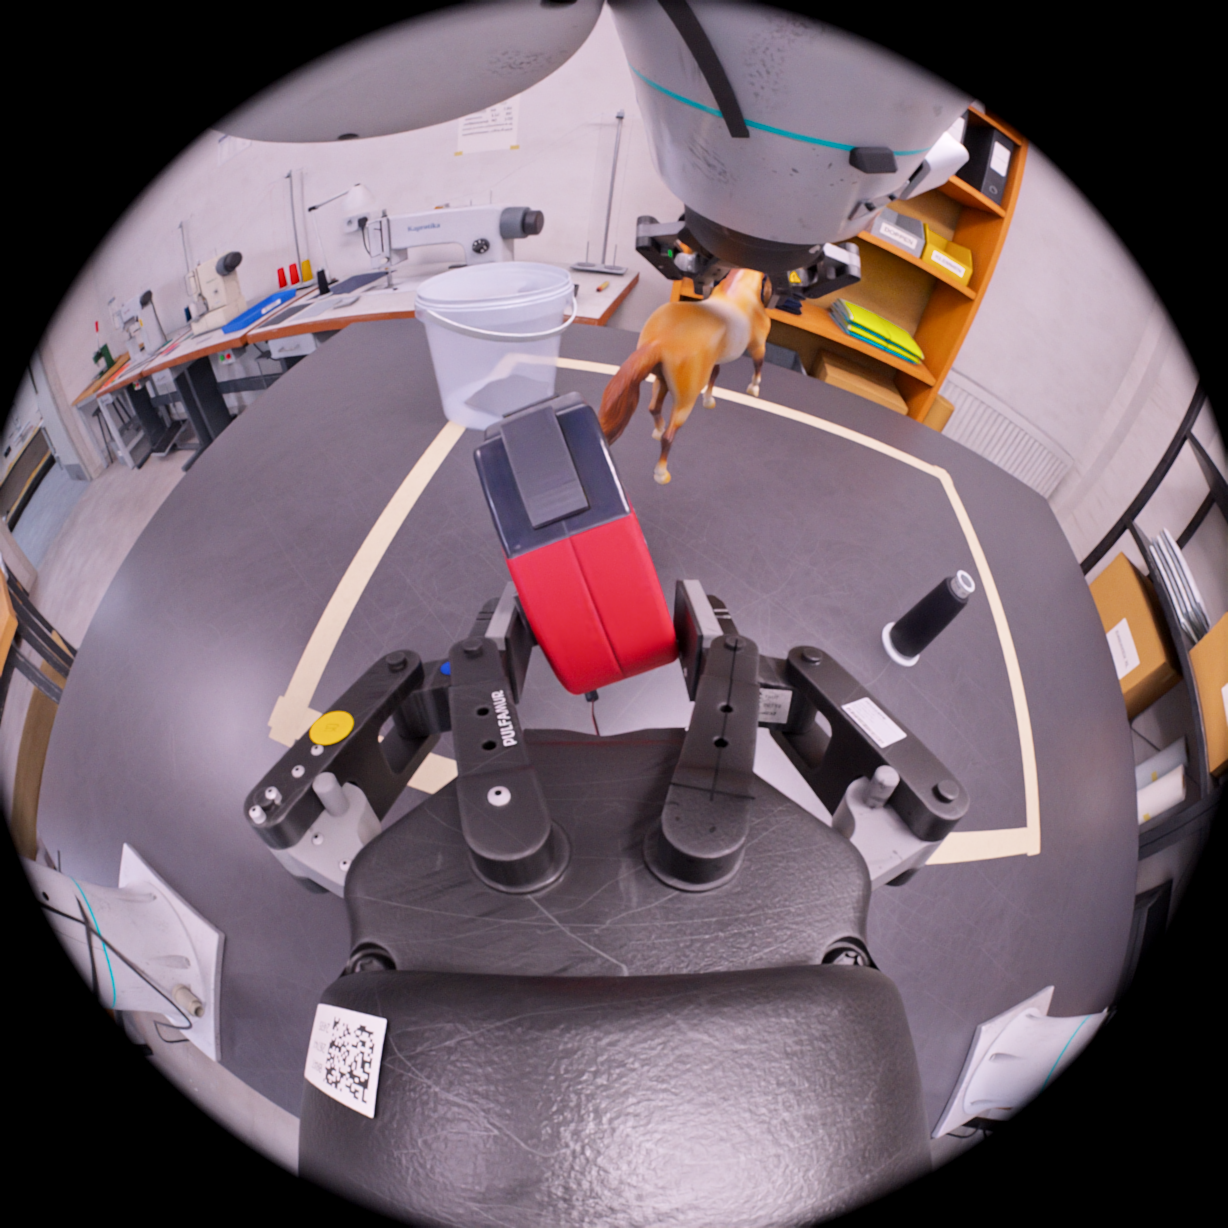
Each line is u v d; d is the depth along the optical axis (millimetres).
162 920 164
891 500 584
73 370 809
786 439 625
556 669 125
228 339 876
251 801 58
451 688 84
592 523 114
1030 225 418
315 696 347
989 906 276
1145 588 575
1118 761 366
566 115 652
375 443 536
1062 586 570
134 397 1299
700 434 599
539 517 112
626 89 548
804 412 686
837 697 88
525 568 115
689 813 56
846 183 66
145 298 731
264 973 201
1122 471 775
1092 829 306
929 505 599
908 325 996
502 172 850
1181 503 434
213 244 842
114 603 352
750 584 460
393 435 547
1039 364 837
